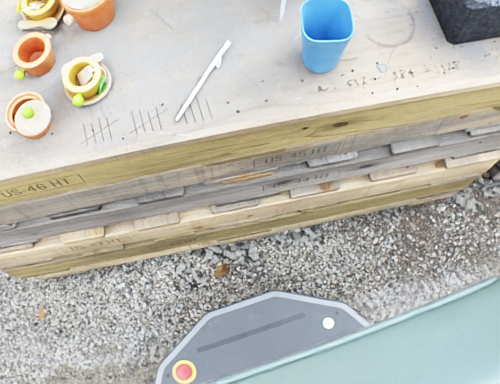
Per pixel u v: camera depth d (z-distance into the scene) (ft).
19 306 4.855
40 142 2.578
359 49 2.693
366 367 0.701
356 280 4.903
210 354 3.920
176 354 3.924
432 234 5.007
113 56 2.695
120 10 2.769
